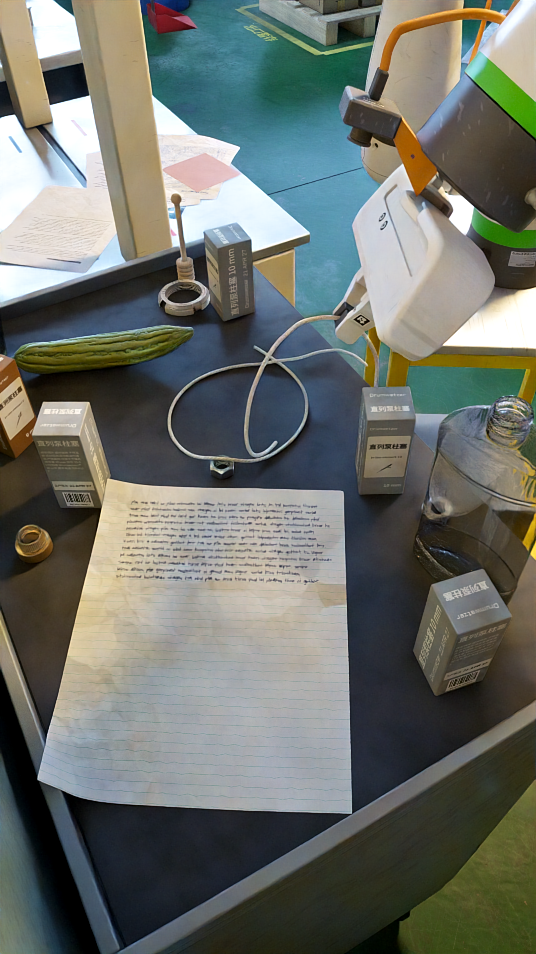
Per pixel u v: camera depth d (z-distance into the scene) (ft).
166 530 2.054
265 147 10.421
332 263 8.415
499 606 1.521
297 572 1.955
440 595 1.542
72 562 1.994
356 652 1.800
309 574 1.951
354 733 1.666
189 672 1.772
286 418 2.341
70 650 1.817
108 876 1.476
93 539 2.044
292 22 13.777
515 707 1.696
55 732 1.659
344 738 1.657
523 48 1.353
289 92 11.738
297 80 12.073
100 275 2.803
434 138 1.501
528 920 4.053
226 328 2.652
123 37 3.063
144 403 2.402
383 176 3.310
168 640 1.830
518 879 4.198
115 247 4.188
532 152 1.419
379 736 1.660
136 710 1.710
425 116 2.984
